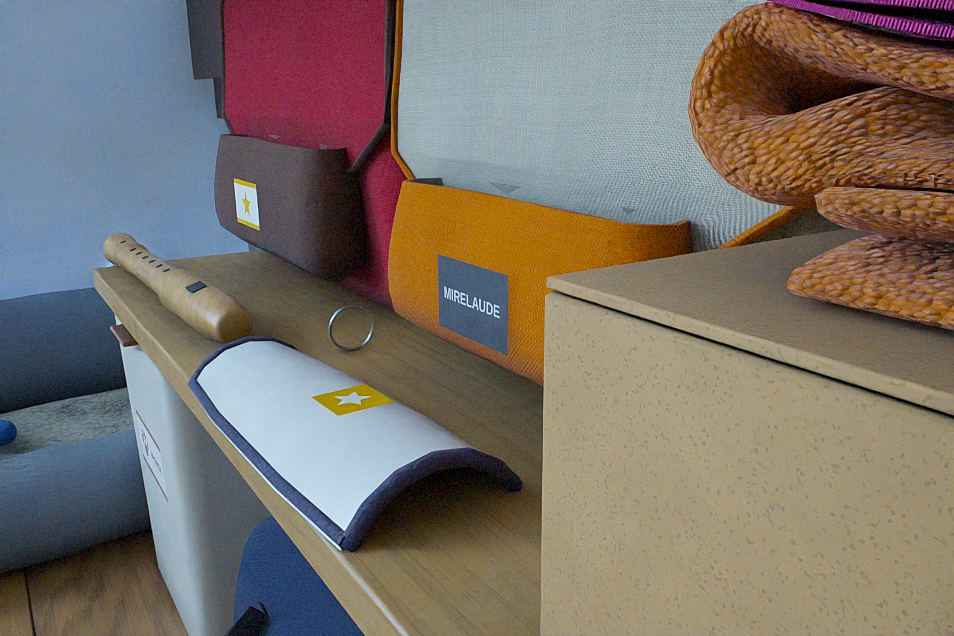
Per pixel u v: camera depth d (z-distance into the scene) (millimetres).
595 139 320
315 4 546
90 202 1200
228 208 663
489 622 233
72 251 1202
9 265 1162
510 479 305
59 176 1170
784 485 132
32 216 1164
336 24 524
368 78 489
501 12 366
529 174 359
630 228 277
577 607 189
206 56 1117
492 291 330
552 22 337
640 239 276
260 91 660
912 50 135
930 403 111
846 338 133
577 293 172
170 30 1206
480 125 387
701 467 148
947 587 112
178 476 605
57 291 1141
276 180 562
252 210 598
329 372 379
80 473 790
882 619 121
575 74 326
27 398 1095
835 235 227
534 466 329
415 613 237
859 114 151
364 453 295
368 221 537
